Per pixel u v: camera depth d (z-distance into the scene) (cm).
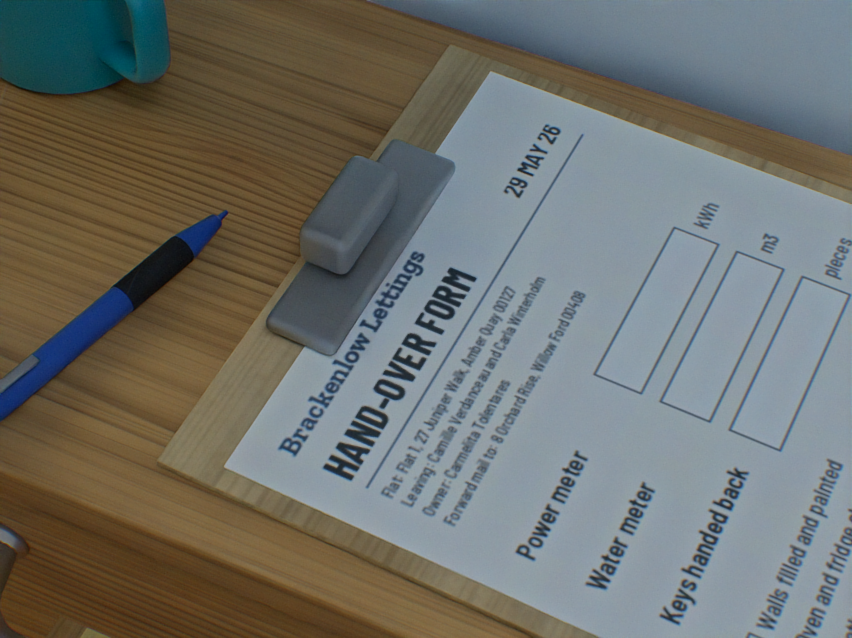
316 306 64.0
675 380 63.2
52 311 65.1
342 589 58.4
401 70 73.0
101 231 67.5
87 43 69.4
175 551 60.0
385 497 60.0
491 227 67.4
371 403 62.4
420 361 63.5
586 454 61.3
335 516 59.6
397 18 74.9
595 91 72.5
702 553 59.0
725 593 58.1
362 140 70.6
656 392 62.9
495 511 59.8
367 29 74.4
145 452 61.5
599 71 75.5
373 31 74.4
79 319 63.6
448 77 72.3
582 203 68.2
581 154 69.8
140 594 66.8
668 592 58.1
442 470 60.7
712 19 70.9
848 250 67.1
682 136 70.6
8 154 69.7
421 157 68.5
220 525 59.8
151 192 68.7
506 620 57.5
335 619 58.8
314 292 64.4
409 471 60.7
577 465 61.0
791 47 70.3
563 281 65.9
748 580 58.4
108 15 68.8
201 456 61.0
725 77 72.9
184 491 60.6
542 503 60.0
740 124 71.6
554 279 65.9
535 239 67.1
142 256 66.8
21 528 66.9
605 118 71.0
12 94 71.7
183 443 61.3
